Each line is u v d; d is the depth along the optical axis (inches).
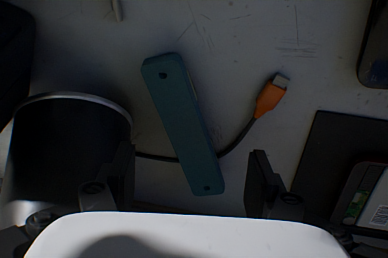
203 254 4.30
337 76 9.36
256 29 8.89
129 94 10.78
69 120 9.10
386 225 12.12
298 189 12.10
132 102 10.95
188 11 8.87
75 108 9.27
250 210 7.44
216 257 4.27
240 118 10.71
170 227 4.83
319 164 11.25
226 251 4.40
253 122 10.46
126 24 9.34
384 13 7.85
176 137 10.41
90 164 8.85
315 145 10.80
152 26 9.27
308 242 4.80
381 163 10.43
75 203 6.12
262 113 10.15
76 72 10.56
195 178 11.40
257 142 11.20
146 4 8.92
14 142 9.22
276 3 8.42
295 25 8.68
